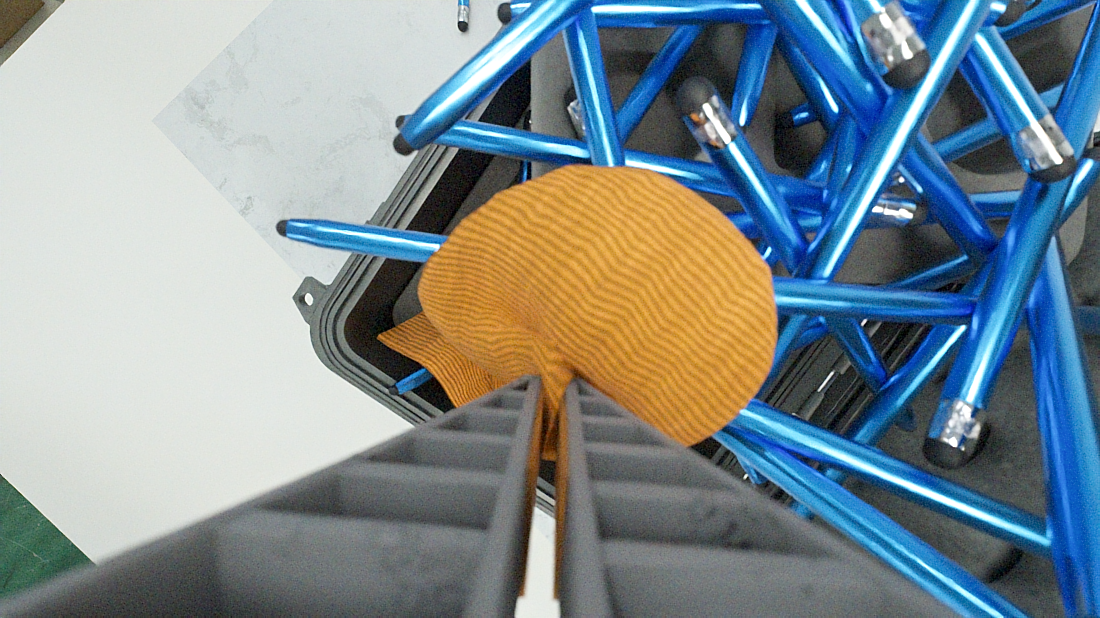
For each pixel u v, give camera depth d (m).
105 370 0.335
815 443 0.098
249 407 0.339
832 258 0.101
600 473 0.063
